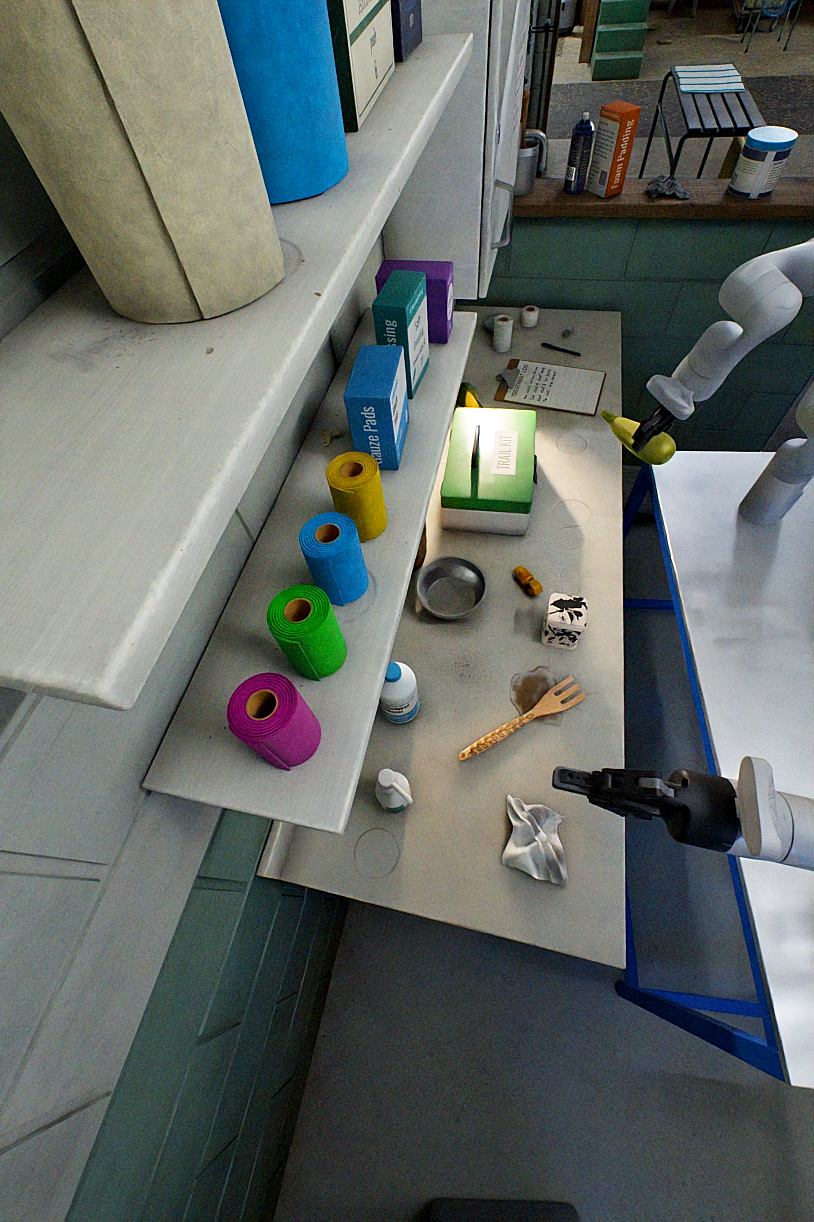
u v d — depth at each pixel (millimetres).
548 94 4183
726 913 1577
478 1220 1196
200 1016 731
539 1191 1293
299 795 501
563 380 1621
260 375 277
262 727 439
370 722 541
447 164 898
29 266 337
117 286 299
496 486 1227
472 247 1002
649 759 1840
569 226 1660
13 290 328
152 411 266
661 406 902
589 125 1469
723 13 7260
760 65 5910
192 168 256
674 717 1915
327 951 1460
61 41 211
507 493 1212
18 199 320
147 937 574
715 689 1037
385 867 917
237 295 309
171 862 600
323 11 345
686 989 1486
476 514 1256
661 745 1864
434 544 1308
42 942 426
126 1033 561
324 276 331
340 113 394
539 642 1136
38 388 286
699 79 2849
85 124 233
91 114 230
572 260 1741
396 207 972
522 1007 1491
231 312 315
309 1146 1368
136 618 196
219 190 270
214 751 531
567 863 899
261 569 657
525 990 1512
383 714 1073
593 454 1441
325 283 326
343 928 1630
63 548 218
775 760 955
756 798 467
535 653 1122
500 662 1117
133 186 253
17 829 386
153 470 241
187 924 657
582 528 1301
